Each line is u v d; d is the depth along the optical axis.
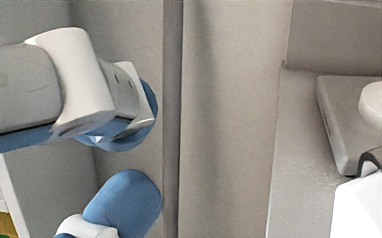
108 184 0.165
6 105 0.082
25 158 0.585
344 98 0.550
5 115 0.082
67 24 0.663
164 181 0.699
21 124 0.085
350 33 0.601
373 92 0.528
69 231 0.154
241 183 0.824
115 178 0.165
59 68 0.093
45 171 0.649
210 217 0.891
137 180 0.164
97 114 0.095
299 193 0.487
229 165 0.803
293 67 0.645
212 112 0.743
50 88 0.088
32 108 0.085
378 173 0.342
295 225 0.458
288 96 0.604
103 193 0.162
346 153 0.484
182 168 0.825
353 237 0.343
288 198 0.483
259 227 0.886
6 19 0.501
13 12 0.513
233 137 0.766
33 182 0.615
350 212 0.336
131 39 0.687
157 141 0.797
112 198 0.159
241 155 0.786
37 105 0.086
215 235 0.920
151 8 0.652
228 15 0.640
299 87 0.618
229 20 0.644
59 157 0.692
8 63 0.084
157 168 0.835
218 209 0.874
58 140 0.103
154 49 0.691
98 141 0.130
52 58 0.093
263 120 0.736
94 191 0.866
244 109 0.729
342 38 0.607
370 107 0.509
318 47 0.621
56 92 0.089
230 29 0.652
